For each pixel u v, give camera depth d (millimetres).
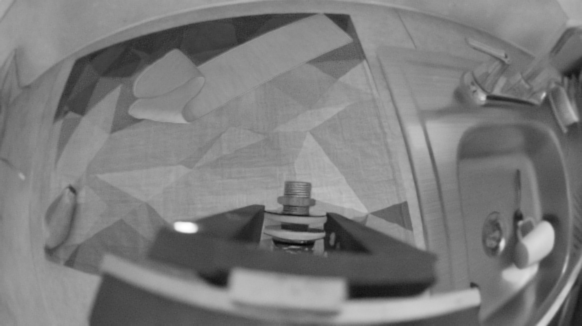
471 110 273
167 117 226
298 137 242
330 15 305
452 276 204
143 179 217
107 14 243
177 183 218
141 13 273
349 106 257
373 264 51
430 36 316
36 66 229
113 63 261
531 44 348
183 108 227
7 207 160
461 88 284
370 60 283
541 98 268
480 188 374
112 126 232
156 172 220
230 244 52
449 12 330
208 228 67
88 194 204
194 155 229
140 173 218
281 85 260
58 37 216
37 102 236
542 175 351
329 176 231
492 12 300
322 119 250
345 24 301
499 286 313
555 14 187
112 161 219
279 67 264
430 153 245
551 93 315
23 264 140
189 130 237
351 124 251
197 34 280
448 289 198
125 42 275
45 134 220
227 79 256
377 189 231
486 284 316
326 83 265
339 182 230
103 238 192
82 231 190
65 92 243
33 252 159
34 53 195
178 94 241
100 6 221
